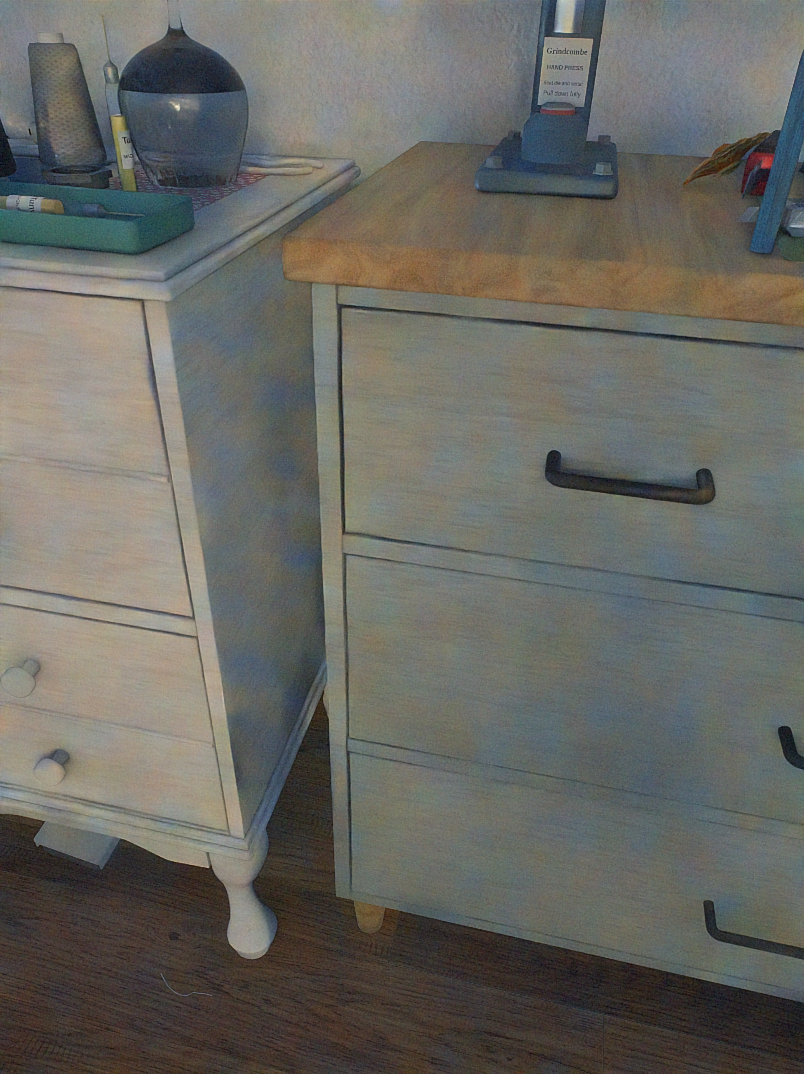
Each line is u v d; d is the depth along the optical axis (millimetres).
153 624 666
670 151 811
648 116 799
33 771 837
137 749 773
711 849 727
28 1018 890
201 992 917
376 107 849
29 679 711
